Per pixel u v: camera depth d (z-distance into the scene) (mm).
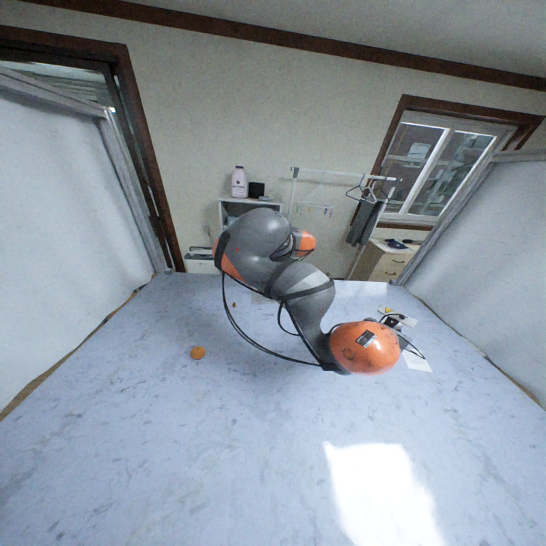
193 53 1154
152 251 1023
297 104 1338
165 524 355
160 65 1177
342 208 1867
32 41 1082
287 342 758
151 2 984
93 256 697
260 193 1580
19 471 398
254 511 378
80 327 675
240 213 1818
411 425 536
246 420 512
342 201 1820
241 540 347
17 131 462
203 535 348
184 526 355
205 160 1526
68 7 1016
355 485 422
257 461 443
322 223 1960
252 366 653
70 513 357
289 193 1739
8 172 460
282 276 396
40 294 544
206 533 351
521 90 1364
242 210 1800
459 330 893
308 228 1988
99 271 730
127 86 1223
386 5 872
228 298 976
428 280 1077
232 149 1489
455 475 451
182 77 1217
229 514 372
